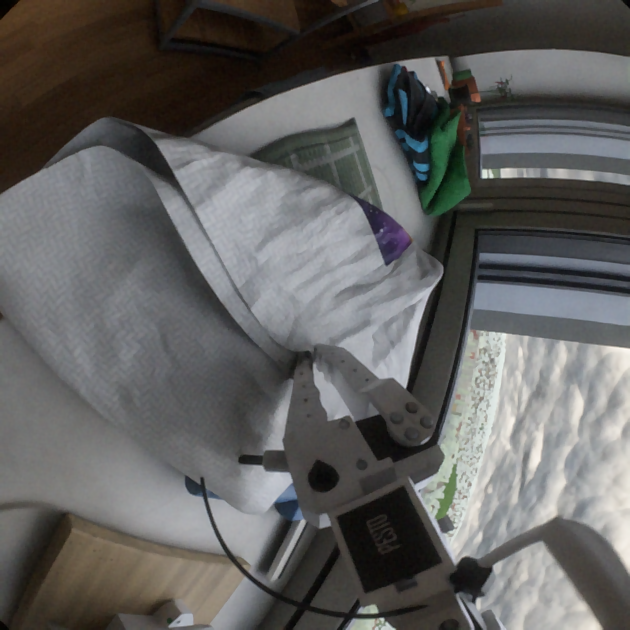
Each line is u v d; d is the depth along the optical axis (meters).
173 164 0.072
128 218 0.090
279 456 0.109
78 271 0.071
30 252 0.054
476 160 0.634
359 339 0.197
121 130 0.072
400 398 0.116
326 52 1.116
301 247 0.129
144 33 0.410
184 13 0.357
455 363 0.325
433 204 0.401
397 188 0.318
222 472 0.104
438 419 0.290
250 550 0.167
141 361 0.087
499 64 0.828
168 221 0.104
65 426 0.075
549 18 0.518
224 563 0.132
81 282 0.071
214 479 0.102
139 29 0.389
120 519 0.090
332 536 0.242
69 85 0.321
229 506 0.151
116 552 0.074
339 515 0.073
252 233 0.104
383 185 0.284
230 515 0.151
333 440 0.104
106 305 0.079
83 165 0.065
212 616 0.115
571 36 0.524
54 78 0.273
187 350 0.104
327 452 0.099
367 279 0.163
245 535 0.163
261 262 0.114
